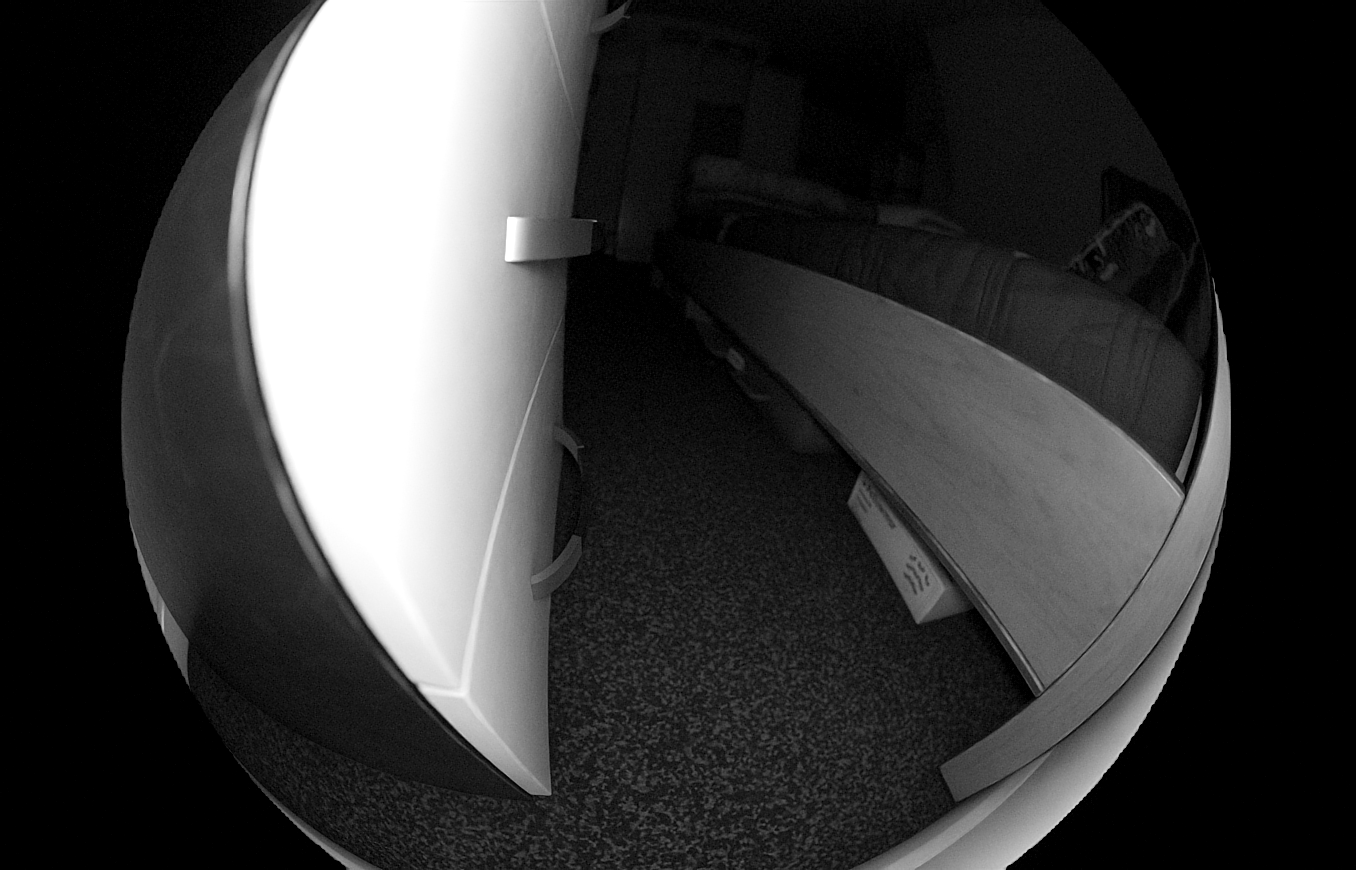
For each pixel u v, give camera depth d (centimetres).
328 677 6.7
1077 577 13.3
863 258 48.7
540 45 9.6
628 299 162.4
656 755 22.4
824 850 14.2
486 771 11.7
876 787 18.9
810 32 228.3
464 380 9.6
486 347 11.6
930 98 227.0
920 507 28.9
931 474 28.0
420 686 7.4
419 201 5.3
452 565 8.3
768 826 17.0
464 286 8.8
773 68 240.2
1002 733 14.1
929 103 230.8
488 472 12.5
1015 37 75.0
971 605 35.6
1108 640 9.0
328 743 11.8
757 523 48.7
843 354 41.1
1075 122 82.2
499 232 11.3
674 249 135.8
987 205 203.0
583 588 36.4
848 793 18.9
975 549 22.5
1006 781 11.6
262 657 6.2
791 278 52.6
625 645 31.4
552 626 31.8
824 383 44.9
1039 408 18.0
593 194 327.1
